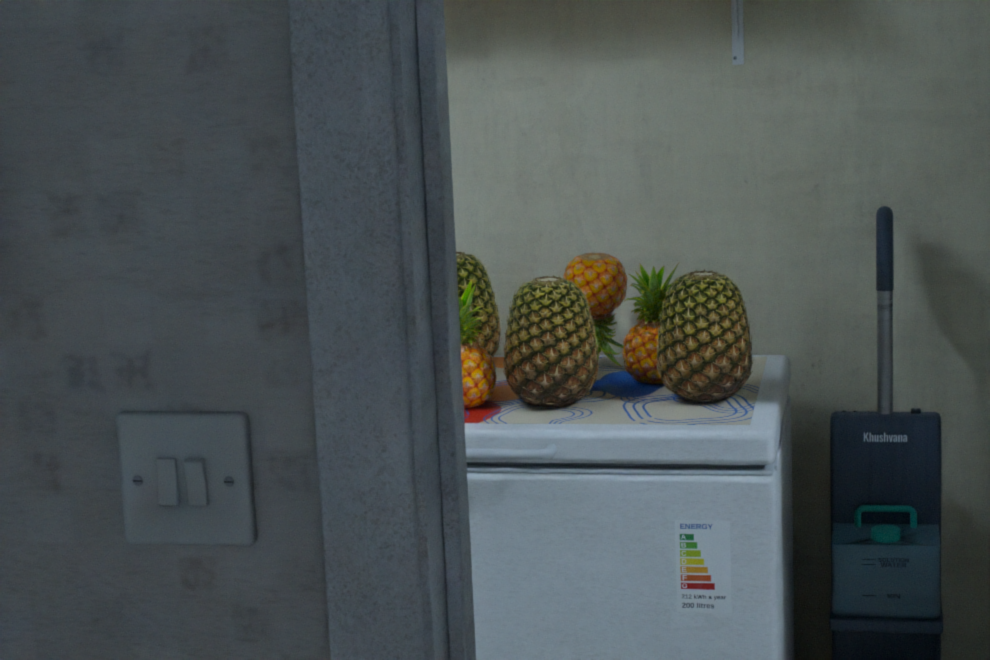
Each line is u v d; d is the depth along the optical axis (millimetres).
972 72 3592
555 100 3750
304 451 1210
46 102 1193
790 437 3654
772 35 3646
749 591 3191
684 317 3261
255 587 1236
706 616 3214
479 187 3816
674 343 3278
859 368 3750
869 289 3713
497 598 3278
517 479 3227
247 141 1174
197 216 1190
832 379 3764
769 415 3229
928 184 3650
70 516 1250
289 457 1213
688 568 3202
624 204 3768
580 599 3250
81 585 1260
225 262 1193
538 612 3269
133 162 1191
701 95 3695
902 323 3715
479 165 3806
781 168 3696
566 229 3800
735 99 3685
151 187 1192
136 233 1200
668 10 3673
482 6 3738
